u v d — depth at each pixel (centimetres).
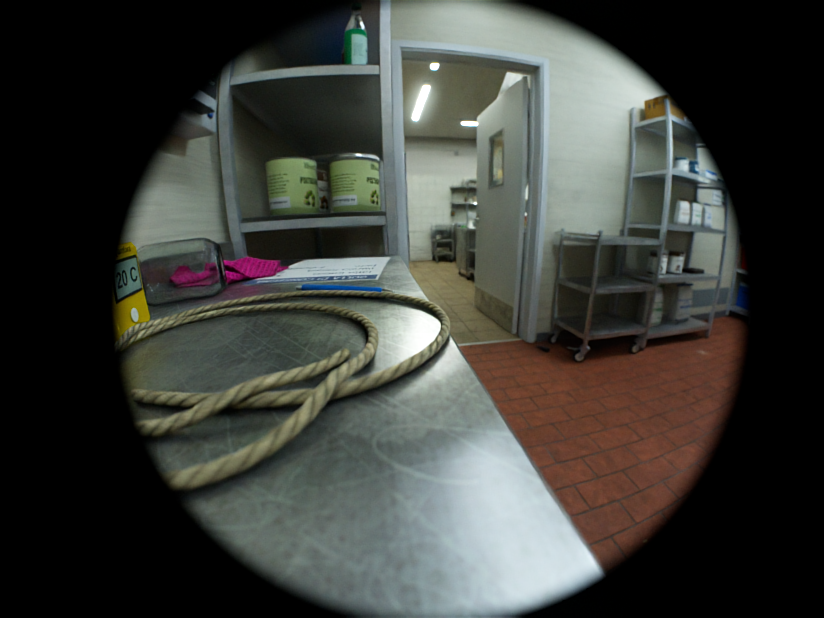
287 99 83.5
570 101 182.6
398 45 153.8
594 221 213.0
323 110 96.3
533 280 217.9
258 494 8.1
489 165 263.1
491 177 267.6
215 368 16.1
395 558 6.4
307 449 10.1
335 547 6.6
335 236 183.0
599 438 124.6
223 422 11.4
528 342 233.9
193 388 13.8
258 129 92.1
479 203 296.8
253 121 87.4
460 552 6.6
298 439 10.6
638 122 189.0
